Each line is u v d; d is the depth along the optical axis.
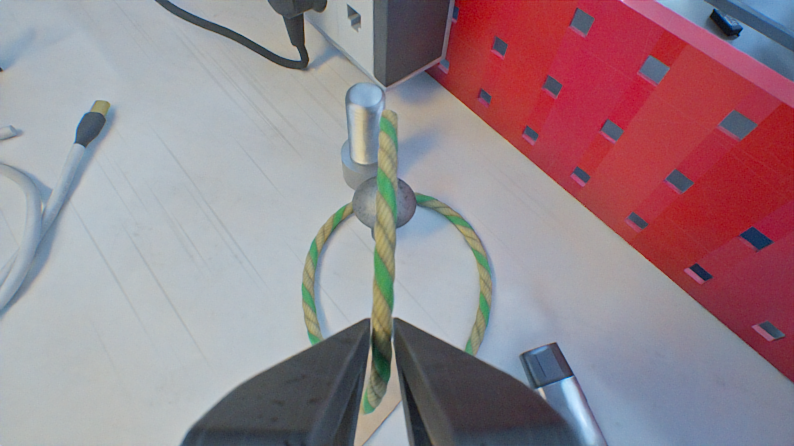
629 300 0.237
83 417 0.199
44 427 0.196
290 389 0.083
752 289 0.205
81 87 0.295
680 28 0.172
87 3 0.337
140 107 0.289
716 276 0.216
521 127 0.266
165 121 0.284
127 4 0.339
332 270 0.239
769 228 0.183
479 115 0.291
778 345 0.210
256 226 0.250
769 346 0.215
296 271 0.237
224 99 0.295
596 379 0.216
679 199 0.208
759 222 0.185
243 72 0.308
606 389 0.214
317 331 0.213
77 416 0.199
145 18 0.332
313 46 0.324
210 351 0.215
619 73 0.197
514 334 0.226
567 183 0.261
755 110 0.163
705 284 0.224
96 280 0.230
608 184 0.237
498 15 0.232
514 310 0.232
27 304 0.223
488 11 0.236
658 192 0.215
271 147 0.277
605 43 0.194
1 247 0.237
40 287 0.227
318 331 0.214
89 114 0.272
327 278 0.236
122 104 0.290
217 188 0.261
